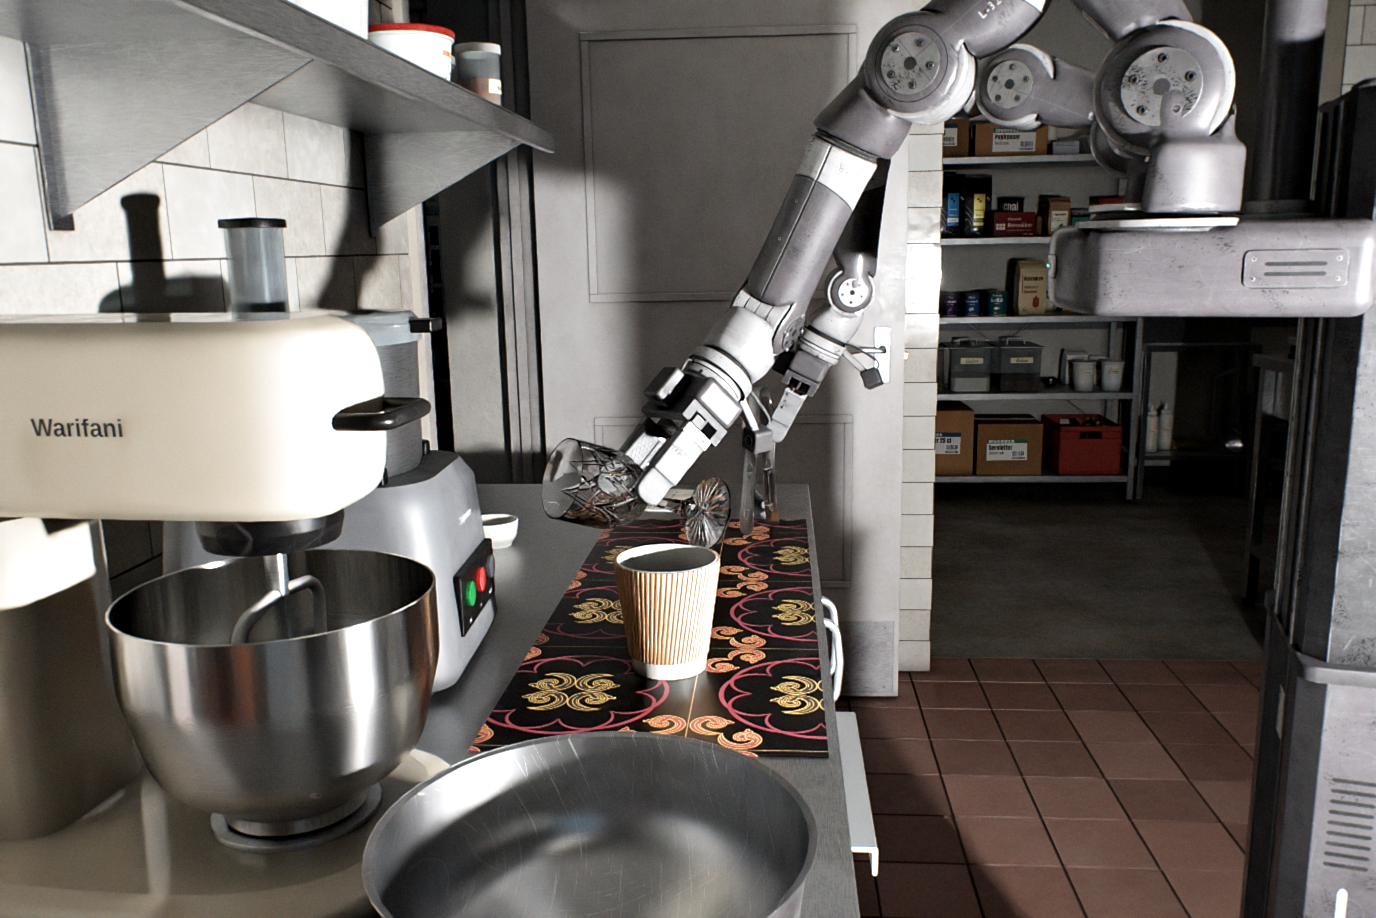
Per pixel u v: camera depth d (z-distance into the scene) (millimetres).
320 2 965
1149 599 4004
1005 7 924
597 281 2971
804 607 1236
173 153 1157
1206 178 870
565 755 696
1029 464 5492
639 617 1021
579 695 1004
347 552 804
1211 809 2534
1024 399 5398
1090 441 5428
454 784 656
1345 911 1058
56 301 970
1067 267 994
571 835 695
